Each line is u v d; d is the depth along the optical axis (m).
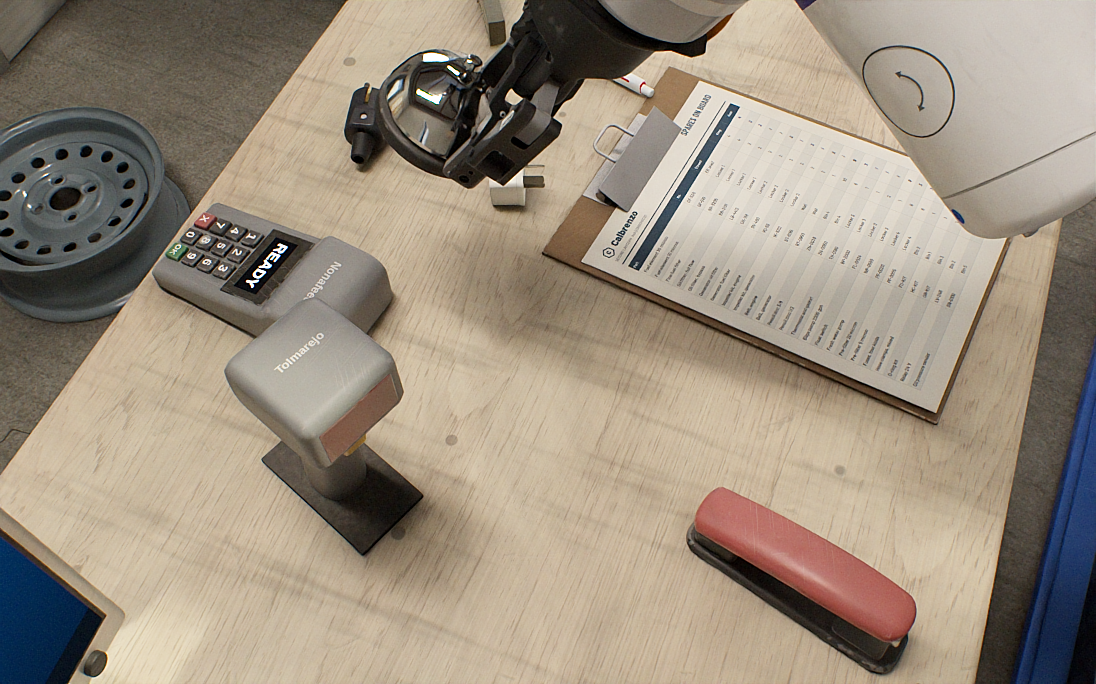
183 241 0.794
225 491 0.713
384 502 0.703
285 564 0.685
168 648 0.657
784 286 0.788
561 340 0.772
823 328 0.769
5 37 2.284
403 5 0.963
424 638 0.659
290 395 0.532
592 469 0.718
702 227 0.819
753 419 0.736
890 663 0.639
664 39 0.509
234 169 0.863
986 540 0.687
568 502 0.705
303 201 0.844
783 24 0.943
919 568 0.678
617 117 0.887
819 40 0.932
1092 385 1.706
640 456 0.722
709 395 0.746
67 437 0.736
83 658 0.517
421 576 0.680
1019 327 0.773
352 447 0.598
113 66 2.311
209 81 2.283
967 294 0.783
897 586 0.614
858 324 0.770
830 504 0.702
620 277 0.795
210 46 2.340
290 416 0.526
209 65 2.309
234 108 2.240
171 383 0.757
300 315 0.560
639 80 0.888
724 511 0.652
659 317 0.781
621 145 0.865
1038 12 0.406
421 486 0.713
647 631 0.659
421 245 0.819
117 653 0.656
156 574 0.683
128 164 2.000
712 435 0.730
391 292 0.780
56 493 0.714
